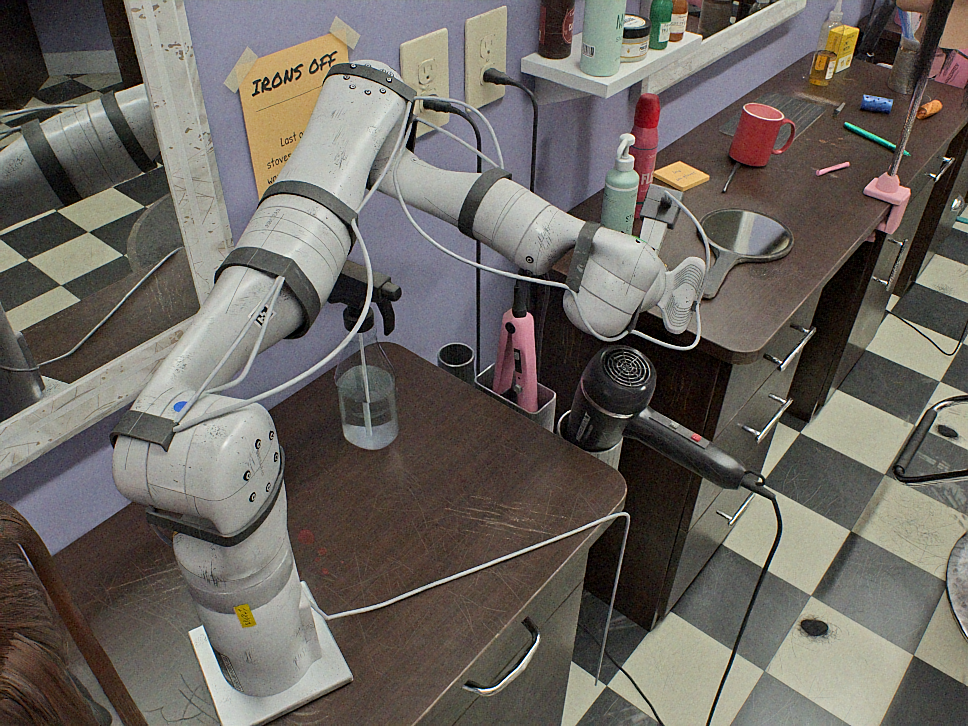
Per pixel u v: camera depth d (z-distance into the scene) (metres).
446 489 0.986
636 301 0.804
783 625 1.768
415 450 1.033
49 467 0.855
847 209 1.504
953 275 2.803
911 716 1.609
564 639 1.171
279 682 0.762
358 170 0.773
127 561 0.899
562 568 0.907
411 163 0.885
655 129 1.367
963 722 1.598
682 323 0.951
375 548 0.919
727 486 0.959
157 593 0.869
